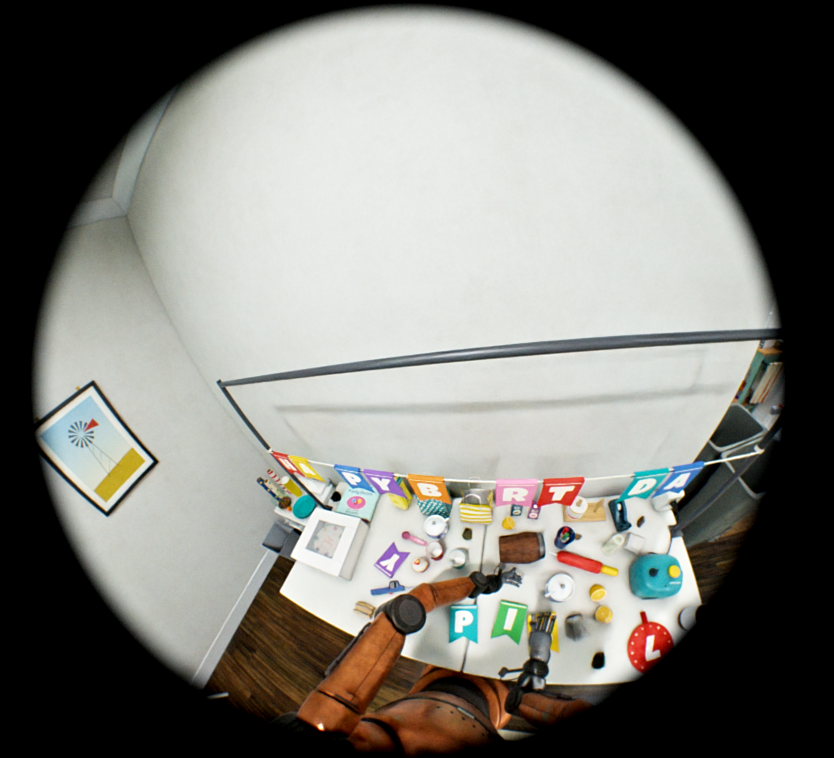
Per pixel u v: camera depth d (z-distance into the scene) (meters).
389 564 0.828
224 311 0.820
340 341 0.727
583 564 0.558
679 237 0.260
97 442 0.585
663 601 0.320
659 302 0.358
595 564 0.535
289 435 1.253
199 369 1.237
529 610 0.527
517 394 0.646
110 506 0.573
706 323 0.315
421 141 0.343
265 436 1.409
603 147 0.235
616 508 0.660
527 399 0.644
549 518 0.801
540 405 0.641
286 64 0.236
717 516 0.443
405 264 0.528
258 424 1.336
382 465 1.105
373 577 0.795
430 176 0.389
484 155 0.332
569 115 0.222
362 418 0.925
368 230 0.498
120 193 0.502
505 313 0.525
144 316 0.877
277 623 1.043
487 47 0.174
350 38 0.192
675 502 0.507
